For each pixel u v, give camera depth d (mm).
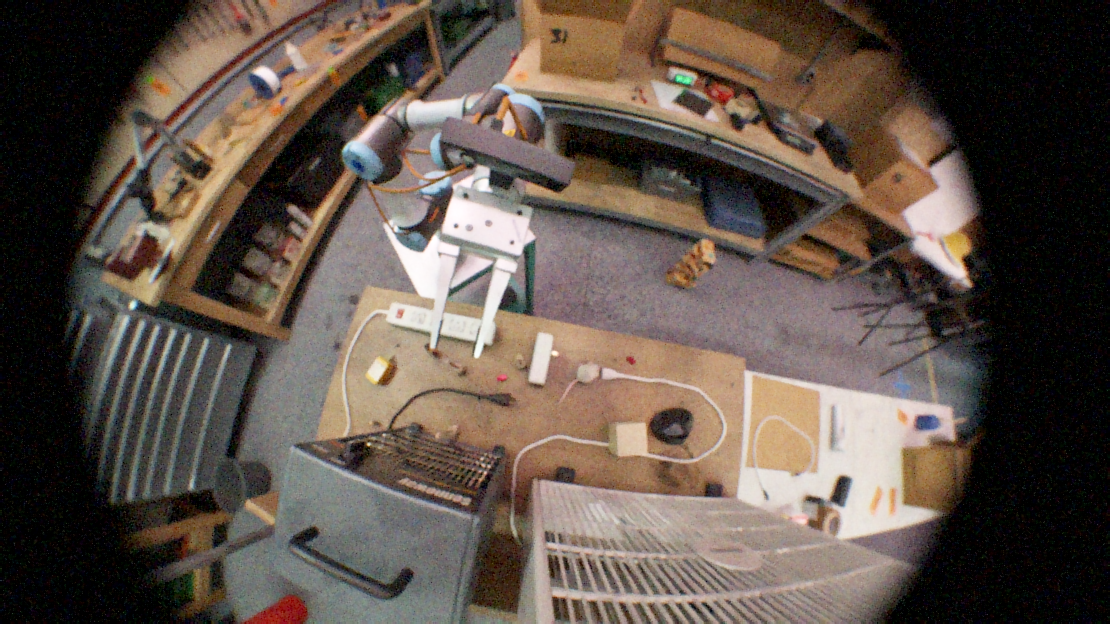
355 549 194
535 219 1753
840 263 1683
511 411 551
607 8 635
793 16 621
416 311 588
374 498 212
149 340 683
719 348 1456
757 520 327
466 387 567
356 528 201
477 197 246
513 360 587
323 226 1605
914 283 1516
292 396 1365
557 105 957
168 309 953
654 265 1639
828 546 207
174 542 768
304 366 1428
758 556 209
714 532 291
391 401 556
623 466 511
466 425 541
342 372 576
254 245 1495
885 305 1187
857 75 679
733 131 843
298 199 1497
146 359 662
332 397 555
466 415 548
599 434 534
